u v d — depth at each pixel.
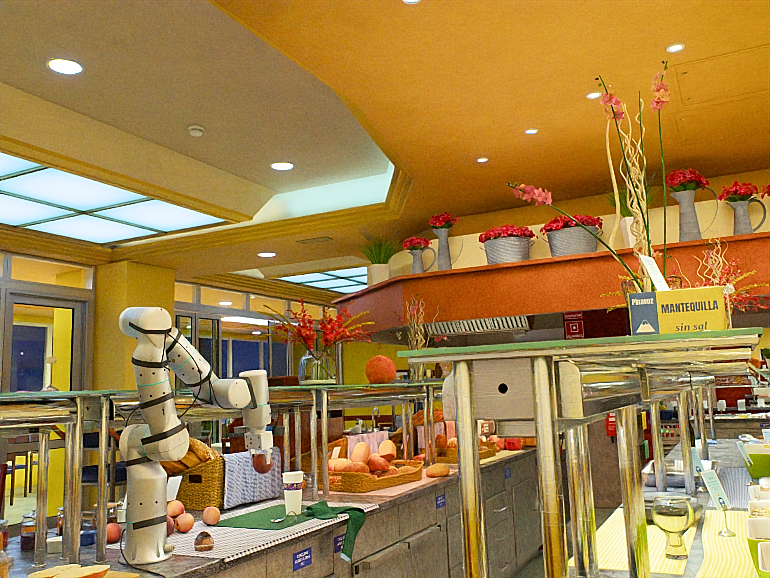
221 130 5.060
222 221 6.649
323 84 4.369
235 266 8.238
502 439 5.483
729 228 4.915
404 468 3.846
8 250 6.908
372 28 2.943
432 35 3.021
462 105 3.785
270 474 3.407
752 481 3.009
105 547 2.207
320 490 3.619
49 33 3.639
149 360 2.179
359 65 3.273
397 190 5.595
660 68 3.428
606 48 3.201
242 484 3.222
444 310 5.524
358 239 7.031
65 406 2.128
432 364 11.718
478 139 4.316
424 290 5.624
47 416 2.066
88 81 4.203
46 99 4.429
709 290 1.142
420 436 4.991
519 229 5.331
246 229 6.856
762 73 3.524
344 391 3.643
